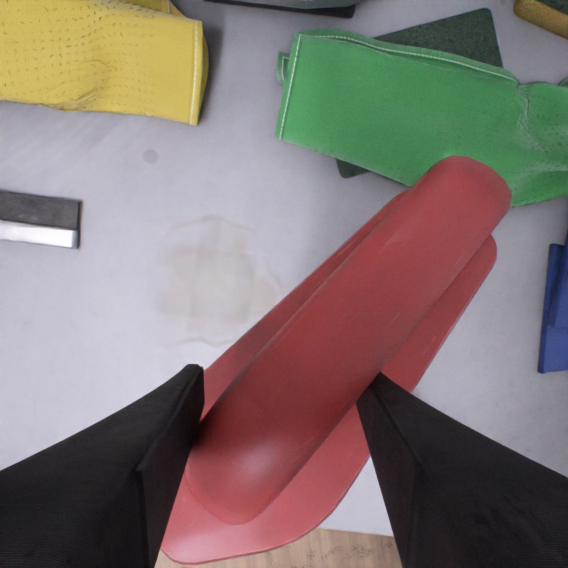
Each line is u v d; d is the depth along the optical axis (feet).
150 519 0.243
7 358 1.191
